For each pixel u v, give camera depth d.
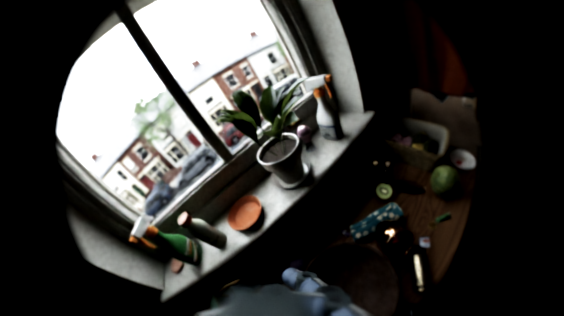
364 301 0.214
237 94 0.371
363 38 0.378
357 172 0.542
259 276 0.416
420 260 0.193
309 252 0.408
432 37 0.255
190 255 0.320
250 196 0.437
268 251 0.463
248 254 0.416
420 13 0.226
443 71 0.299
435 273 0.167
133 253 0.300
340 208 0.473
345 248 0.319
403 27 0.307
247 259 0.423
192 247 0.346
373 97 0.506
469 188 0.222
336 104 0.583
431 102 1.320
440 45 0.252
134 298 0.238
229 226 0.411
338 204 0.488
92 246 0.188
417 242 0.249
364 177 0.507
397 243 0.265
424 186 0.336
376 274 0.242
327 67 0.483
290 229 0.477
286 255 0.403
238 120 0.277
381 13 0.398
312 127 0.550
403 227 0.234
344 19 0.312
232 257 0.329
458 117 0.930
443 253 0.184
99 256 0.189
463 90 0.259
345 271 0.300
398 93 0.681
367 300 0.211
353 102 0.503
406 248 0.226
